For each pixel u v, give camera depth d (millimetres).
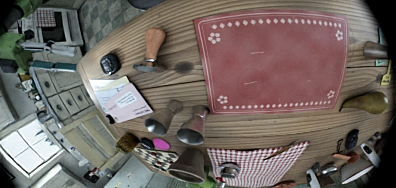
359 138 108
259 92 173
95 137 517
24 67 92
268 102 175
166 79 224
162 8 154
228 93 192
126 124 375
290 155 218
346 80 99
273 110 179
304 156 207
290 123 182
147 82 243
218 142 270
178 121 273
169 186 1588
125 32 197
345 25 59
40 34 553
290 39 117
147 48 167
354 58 75
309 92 139
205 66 182
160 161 452
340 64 94
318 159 194
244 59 156
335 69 102
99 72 287
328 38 87
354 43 64
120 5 811
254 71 160
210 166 350
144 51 207
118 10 847
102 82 300
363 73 72
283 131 196
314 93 136
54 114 811
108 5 835
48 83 779
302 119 169
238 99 192
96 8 885
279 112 176
